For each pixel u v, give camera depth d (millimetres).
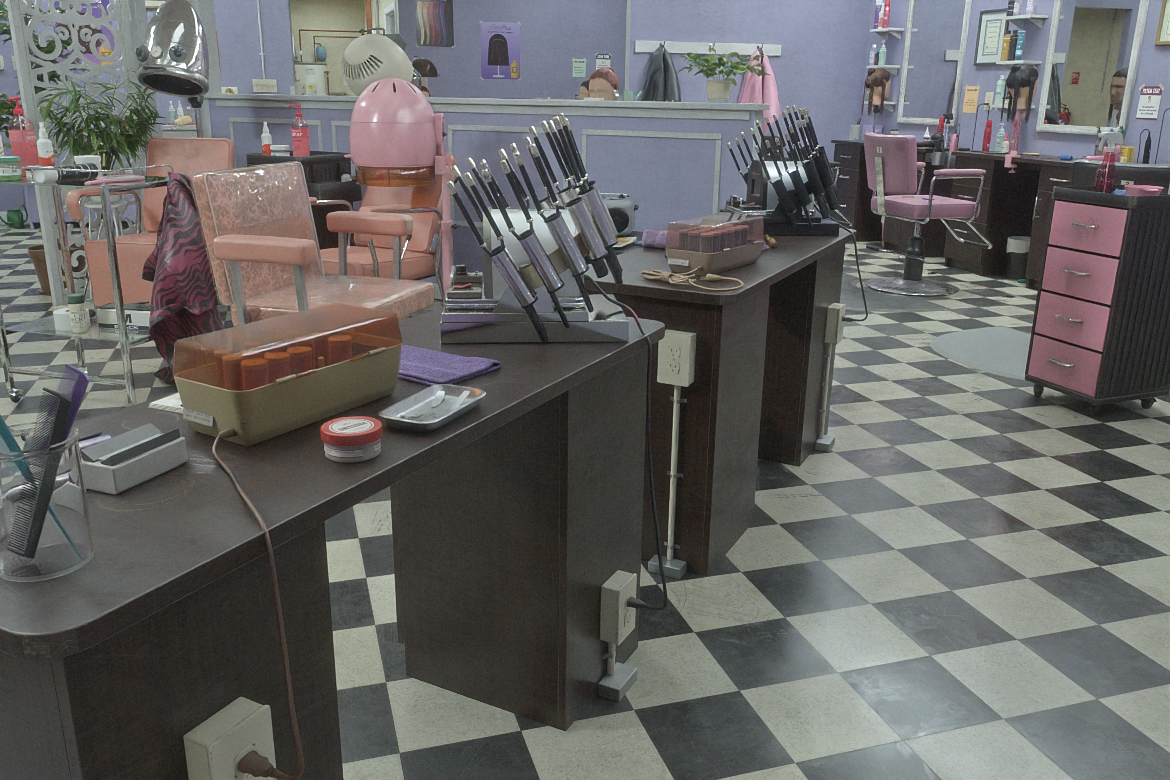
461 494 1842
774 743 1848
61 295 5410
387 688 2001
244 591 1048
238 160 6067
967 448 3404
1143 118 5758
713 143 4599
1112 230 3550
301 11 14095
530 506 1771
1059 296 3802
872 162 5989
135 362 4320
